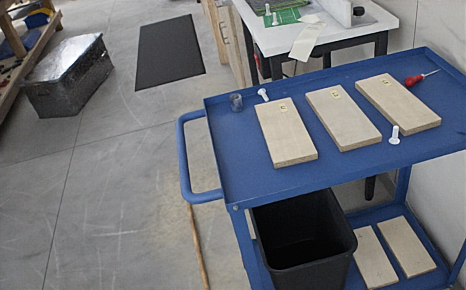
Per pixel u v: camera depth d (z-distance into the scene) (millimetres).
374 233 1445
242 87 2248
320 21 1237
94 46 3127
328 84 1059
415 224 1448
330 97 978
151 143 2419
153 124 2581
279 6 1385
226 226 1801
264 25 1292
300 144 861
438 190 1311
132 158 2337
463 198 1161
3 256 1898
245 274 1586
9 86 3022
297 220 1427
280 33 1220
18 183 2364
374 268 1333
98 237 1891
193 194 798
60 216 2058
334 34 1156
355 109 921
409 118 859
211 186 2025
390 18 1172
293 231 1462
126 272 1698
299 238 1495
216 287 1563
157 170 2206
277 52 1164
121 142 2490
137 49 3646
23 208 2167
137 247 1799
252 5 1431
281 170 835
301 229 1463
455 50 1020
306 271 1032
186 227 1841
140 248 1791
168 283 1617
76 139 2625
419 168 1419
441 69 1019
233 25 1966
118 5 4985
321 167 819
